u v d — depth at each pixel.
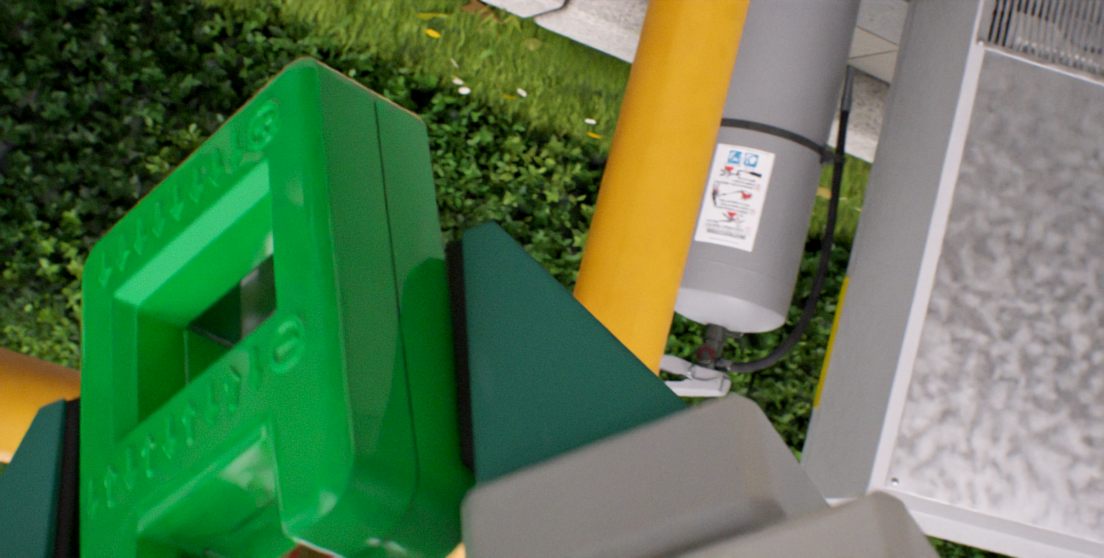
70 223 3.468
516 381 0.153
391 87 3.859
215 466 0.157
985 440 2.232
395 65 3.865
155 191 0.183
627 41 3.194
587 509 0.138
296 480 0.146
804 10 2.726
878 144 2.719
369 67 3.804
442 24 3.376
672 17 1.417
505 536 0.140
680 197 1.398
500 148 3.965
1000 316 2.253
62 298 3.453
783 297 2.705
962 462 2.226
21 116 3.440
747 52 2.735
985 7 2.299
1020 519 2.223
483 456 0.150
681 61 1.407
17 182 3.441
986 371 2.242
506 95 3.810
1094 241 2.275
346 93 0.171
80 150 3.437
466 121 3.785
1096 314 2.264
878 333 2.386
